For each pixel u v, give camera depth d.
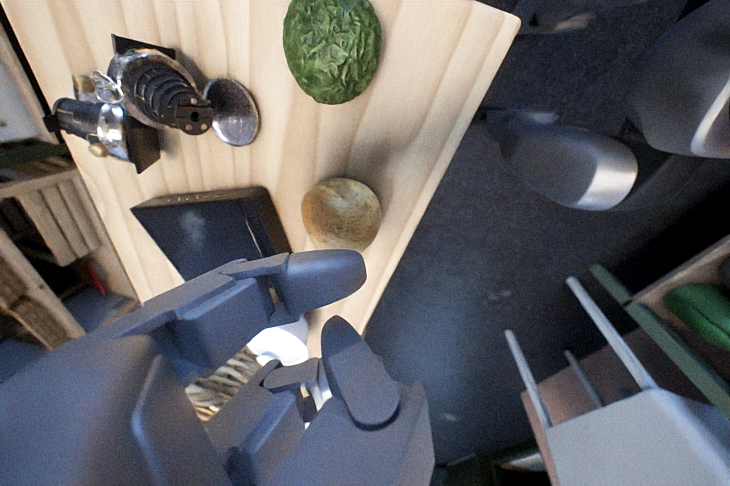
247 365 0.369
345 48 0.131
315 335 0.408
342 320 0.099
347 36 0.128
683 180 0.260
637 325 1.277
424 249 1.236
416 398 0.059
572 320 1.337
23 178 0.998
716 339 0.744
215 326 0.071
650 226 0.976
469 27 0.158
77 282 1.721
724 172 0.830
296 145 0.224
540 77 0.772
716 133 0.194
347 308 0.351
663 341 0.800
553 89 0.783
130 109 0.174
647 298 0.896
